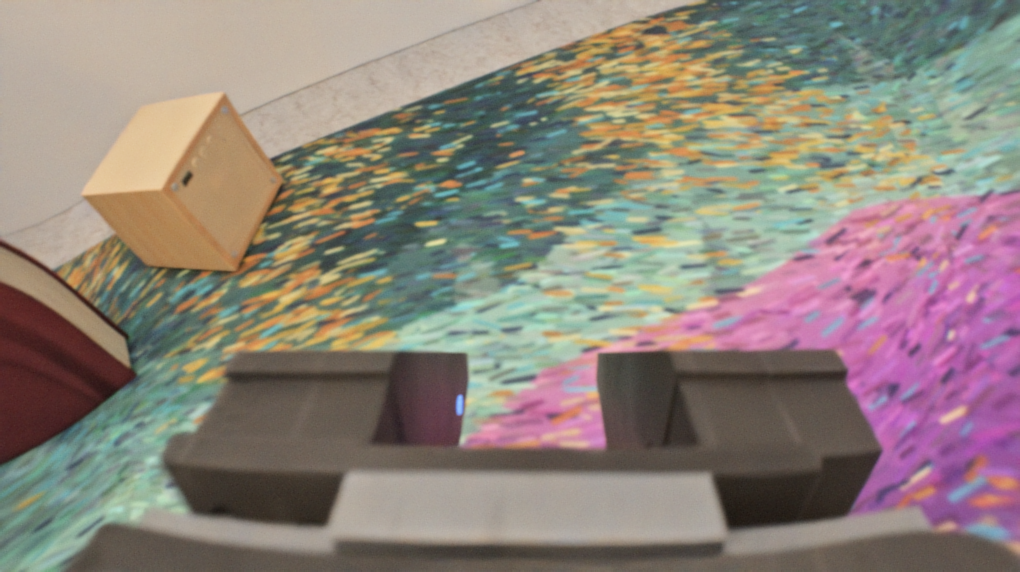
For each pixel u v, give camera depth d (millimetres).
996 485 214
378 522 55
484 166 371
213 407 75
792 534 58
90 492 285
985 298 259
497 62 434
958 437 225
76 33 348
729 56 393
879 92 353
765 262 295
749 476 59
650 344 281
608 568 51
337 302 329
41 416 294
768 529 59
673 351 80
